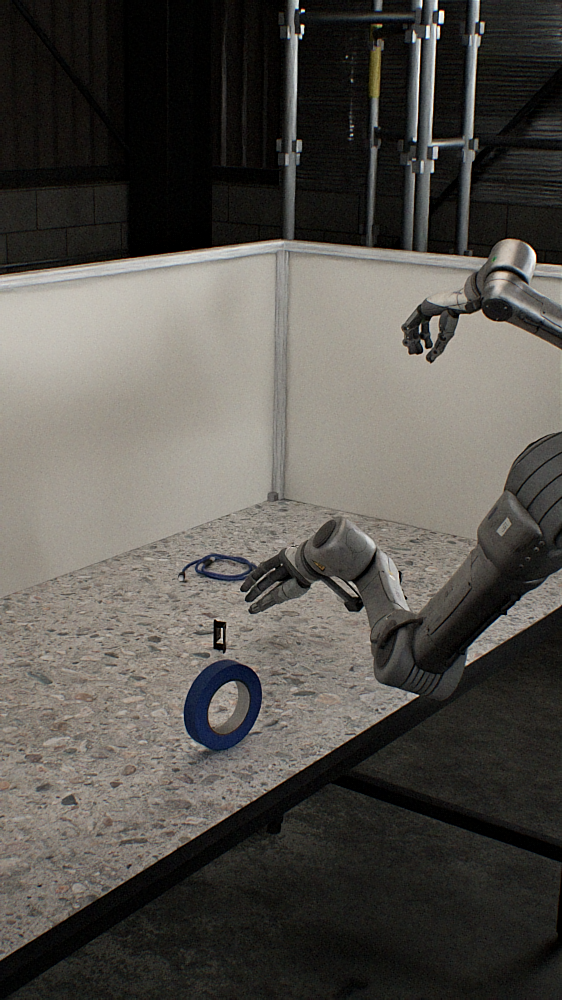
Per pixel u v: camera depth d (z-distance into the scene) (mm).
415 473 3006
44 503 2623
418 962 2919
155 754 1989
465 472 2934
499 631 2462
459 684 2330
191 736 1983
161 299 2788
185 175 7714
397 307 2944
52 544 2659
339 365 3058
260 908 3100
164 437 2871
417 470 3001
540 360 2781
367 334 3000
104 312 2662
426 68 4696
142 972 2869
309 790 2000
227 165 7748
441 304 2441
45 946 1574
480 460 2908
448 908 3113
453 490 2960
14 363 2499
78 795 1871
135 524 2845
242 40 7533
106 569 2736
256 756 1989
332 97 7164
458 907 3118
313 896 3150
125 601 2570
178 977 2855
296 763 1971
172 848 1746
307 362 3105
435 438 2958
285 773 1942
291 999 2793
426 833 3425
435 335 2906
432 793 3620
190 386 2910
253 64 7525
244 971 2878
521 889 3192
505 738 3933
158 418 2845
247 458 3115
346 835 3409
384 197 7114
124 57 7544
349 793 3612
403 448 3009
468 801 3582
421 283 2898
